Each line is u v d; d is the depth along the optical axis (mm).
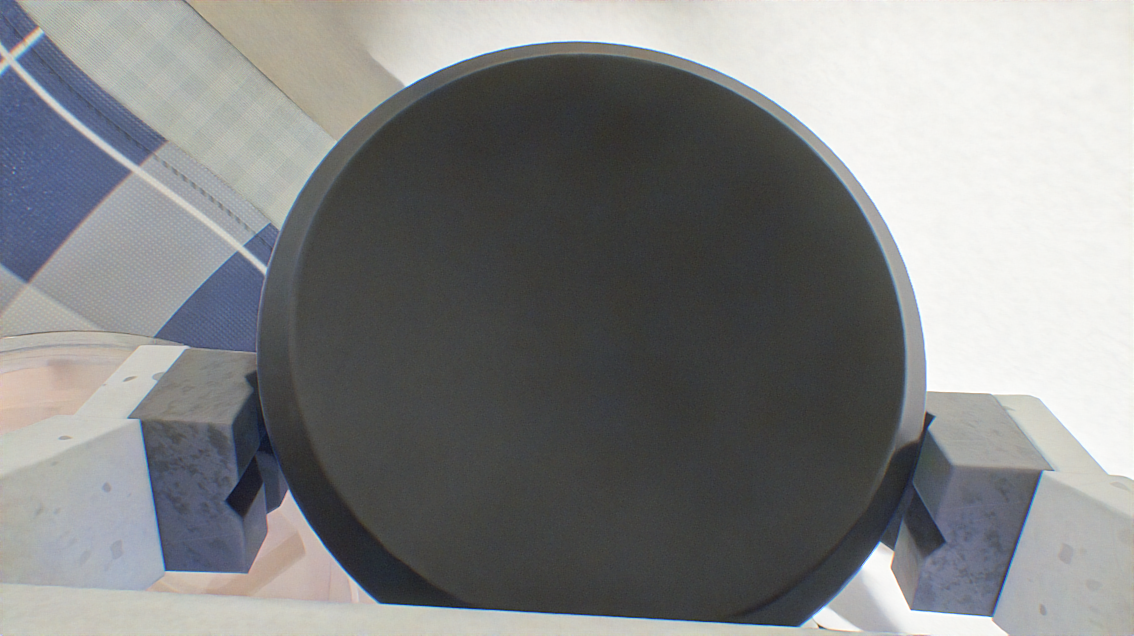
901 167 179
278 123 284
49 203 259
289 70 402
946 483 86
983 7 136
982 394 97
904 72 158
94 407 85
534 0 218
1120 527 78
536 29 229
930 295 211
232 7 381
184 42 272
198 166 274
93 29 262
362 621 51
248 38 403
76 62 261
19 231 257
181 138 273
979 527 88
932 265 200
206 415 85
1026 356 206
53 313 262
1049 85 140
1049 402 216
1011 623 90
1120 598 79
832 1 155
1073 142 146
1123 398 195
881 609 519
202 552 91
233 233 280
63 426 81
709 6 177
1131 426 202
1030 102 145
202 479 87
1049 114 144
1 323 257
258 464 97
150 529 88
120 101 266
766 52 177
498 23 239
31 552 77
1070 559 83
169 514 89
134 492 85
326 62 359
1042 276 179
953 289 203
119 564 86
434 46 278
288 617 51
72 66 259
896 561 96
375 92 351
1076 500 82
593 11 205
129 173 267
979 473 85
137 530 87
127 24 265
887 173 184
